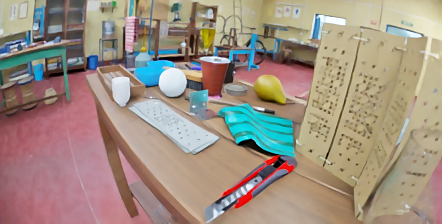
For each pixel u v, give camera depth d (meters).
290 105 0.579
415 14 4.706
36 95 1.478
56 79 2.163
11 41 1.068
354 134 0.262
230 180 0.254
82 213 0.627
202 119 0.404
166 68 0.602
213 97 0.528
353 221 0.201
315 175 0.288
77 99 1.781
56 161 0.838
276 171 0.269
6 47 0.695
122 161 1.150
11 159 0.482
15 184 0.375
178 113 0.415
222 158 0.298
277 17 7.498
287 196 0.240
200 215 0.189
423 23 4.616
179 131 0.334
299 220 0.202
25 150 0.681
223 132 0.375
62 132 1.149
